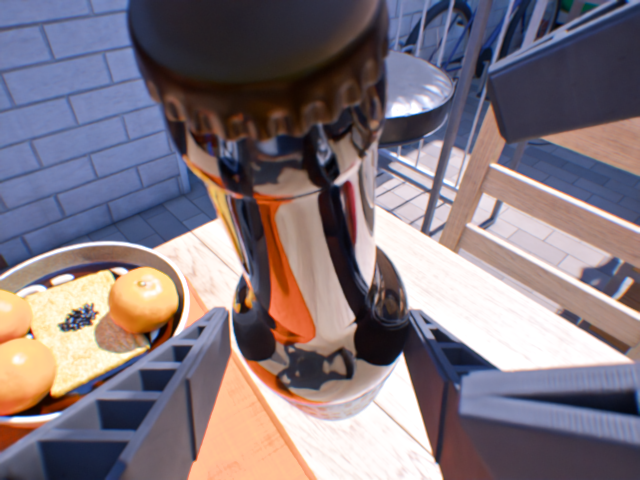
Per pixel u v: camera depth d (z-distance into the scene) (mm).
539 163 2217
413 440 395
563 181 2096
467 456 82
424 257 580
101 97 1443
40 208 1494
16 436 380
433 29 2507
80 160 1503
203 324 123
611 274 1620
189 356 102
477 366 100
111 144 1549
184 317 387
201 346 108
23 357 311
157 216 1771
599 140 594
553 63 85
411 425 405
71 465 74
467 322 500
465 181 750
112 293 369
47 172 1448
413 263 571
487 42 2471
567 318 1451
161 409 81
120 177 1639
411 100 759
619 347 1076
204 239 590
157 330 398
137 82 1499
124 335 386
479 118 2589
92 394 86
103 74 1410
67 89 1361
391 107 740
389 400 423
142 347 381
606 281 1591
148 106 1577
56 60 1305
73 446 73
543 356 469
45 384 322
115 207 1690
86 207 1608
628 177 2149
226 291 521
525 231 1793
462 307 517
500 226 1812
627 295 1188
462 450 85
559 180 2102
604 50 81
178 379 92
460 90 1142
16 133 1327
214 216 1785
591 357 471
